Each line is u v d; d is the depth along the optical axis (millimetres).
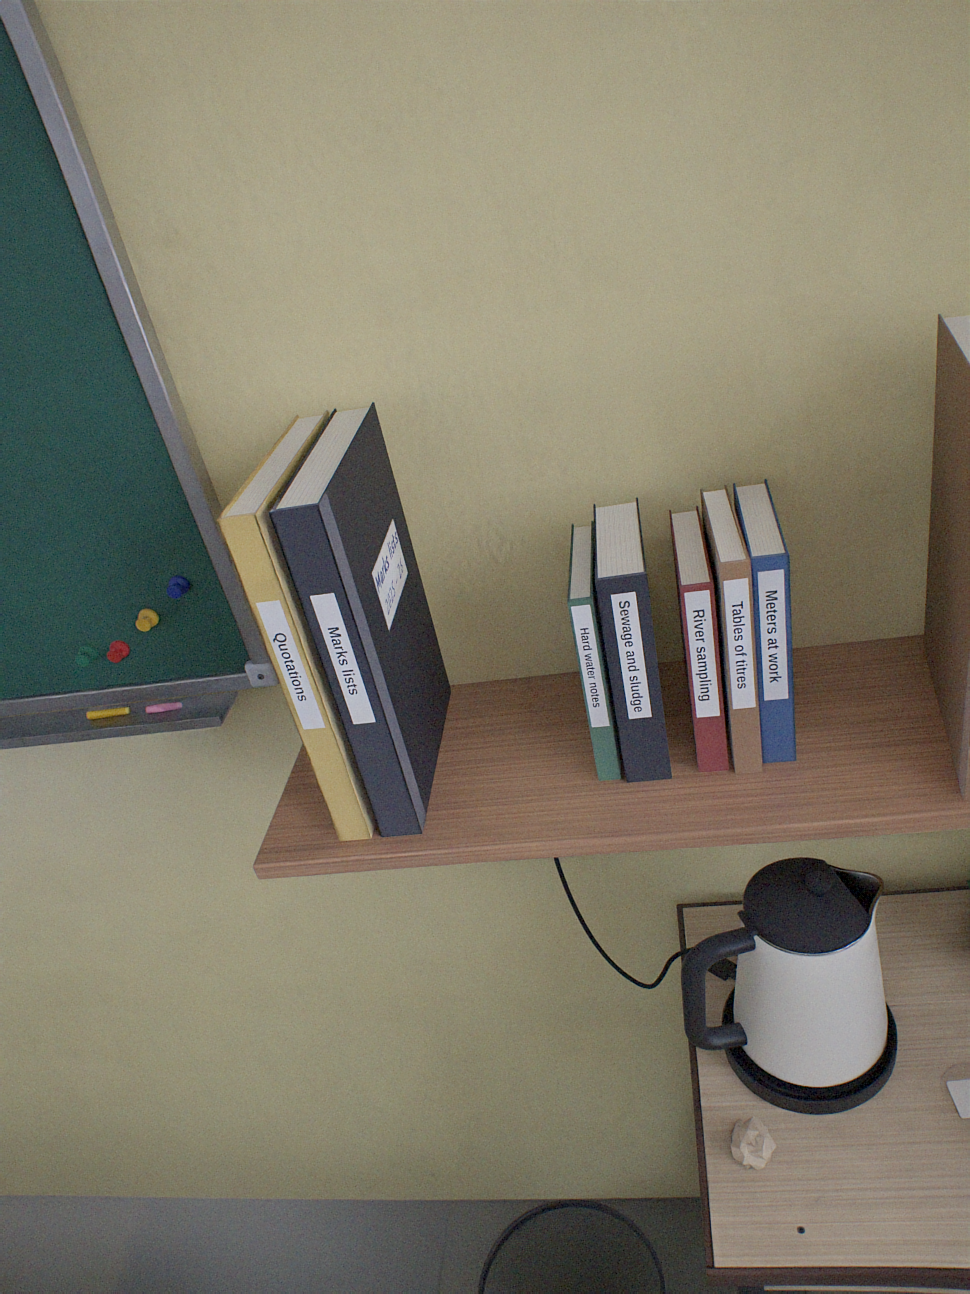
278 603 779
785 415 905
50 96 785
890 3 721
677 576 839
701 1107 1015
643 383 900
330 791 889
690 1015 969
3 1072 1668
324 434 875
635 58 757
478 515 990
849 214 805
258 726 1175
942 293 832
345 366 918
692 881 1252
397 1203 1769
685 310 861
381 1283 1653
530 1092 1544
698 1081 1041
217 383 939
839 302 845
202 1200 1842
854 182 791
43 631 1102
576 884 1275
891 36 732
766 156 787
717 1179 949
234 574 1027
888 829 821
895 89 751
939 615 890
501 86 777
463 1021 1459
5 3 754
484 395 920
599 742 897
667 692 1019
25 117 803
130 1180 1838
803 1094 989
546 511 981
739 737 871
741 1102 1011
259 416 953
